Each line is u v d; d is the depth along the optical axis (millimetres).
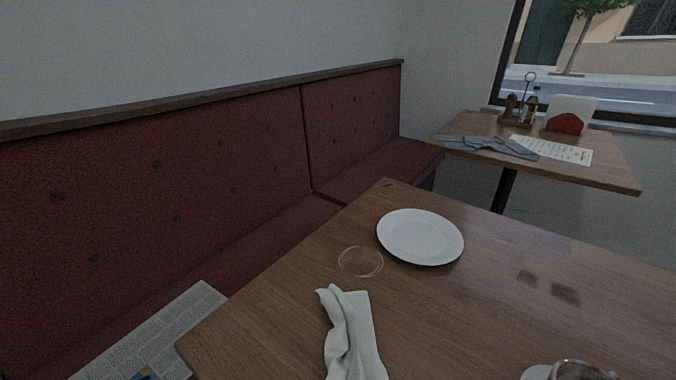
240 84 994
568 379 367
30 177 595
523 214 1897
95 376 664
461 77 1795
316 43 1278
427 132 2075
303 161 1296
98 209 697
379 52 1762
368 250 622
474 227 697
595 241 1716
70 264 678
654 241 1563
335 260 594
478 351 429
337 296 473
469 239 657
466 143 1175
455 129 1375
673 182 1432
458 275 560
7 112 596
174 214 854
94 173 675
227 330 453
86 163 660
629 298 522
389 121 1949
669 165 1416
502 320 475
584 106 1267
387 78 1795
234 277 919
